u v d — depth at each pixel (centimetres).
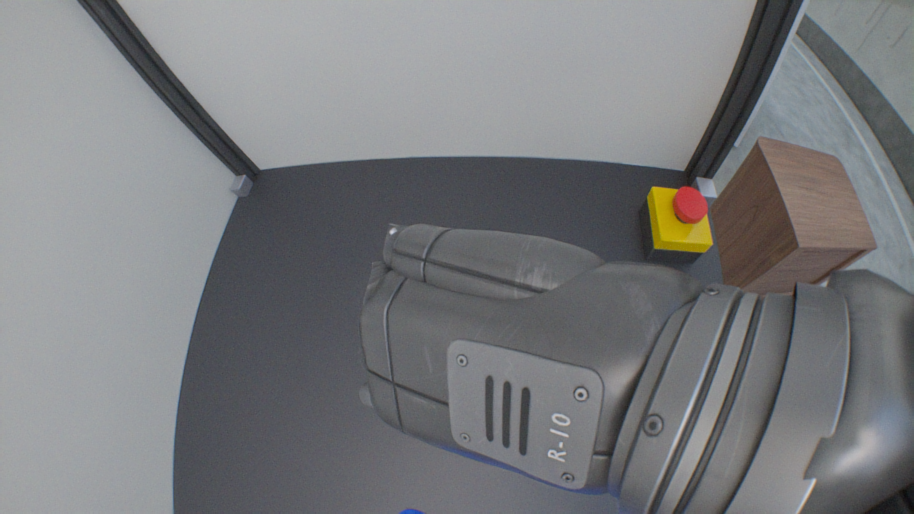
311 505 30.2
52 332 17.9
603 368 5.9
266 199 50.1
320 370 36.8
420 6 25.0
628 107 31.6
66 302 20.5
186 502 31.3
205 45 27.6
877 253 75.4
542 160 42.6
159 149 34.1
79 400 20.3
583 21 23.5
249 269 45.0
